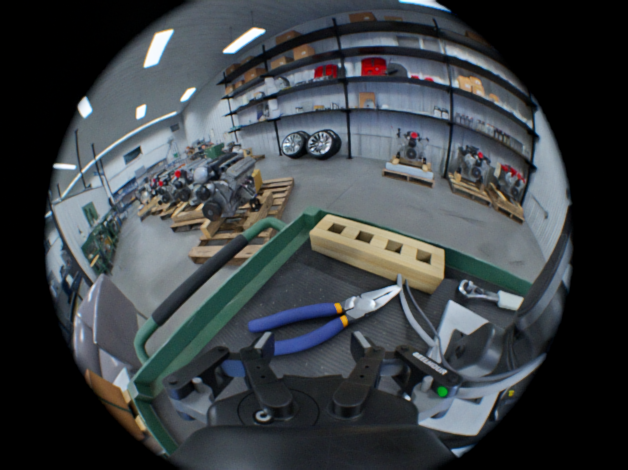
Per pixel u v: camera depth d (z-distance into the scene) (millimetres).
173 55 1223
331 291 224
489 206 1699
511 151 1198
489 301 141
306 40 2085
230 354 85
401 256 205
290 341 162
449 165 2661
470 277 186
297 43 2222
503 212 1539
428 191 2218
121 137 3745
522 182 999
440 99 1862
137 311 768
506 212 1553
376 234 246
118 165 4872
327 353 158
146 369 93
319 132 3569
